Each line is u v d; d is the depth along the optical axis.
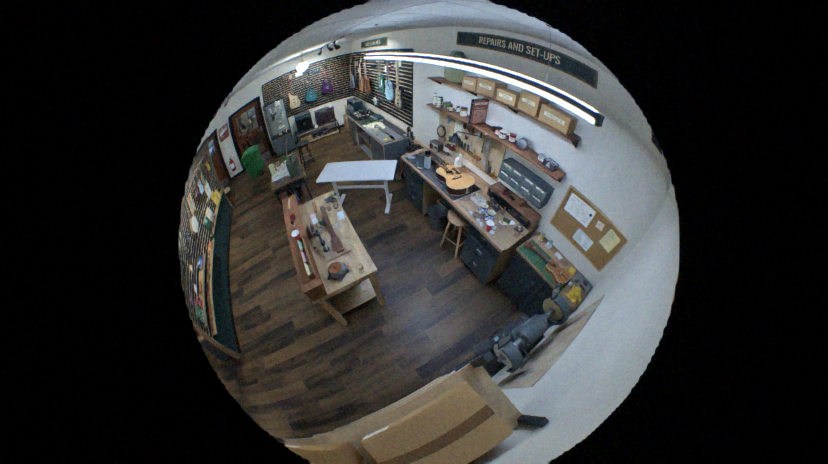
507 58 1.459
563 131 1.331
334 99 4.997
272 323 2.310
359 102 4.543
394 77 3.162
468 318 2.552
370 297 2.443
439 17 0.985
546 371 0.959
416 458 0.389
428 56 1.040
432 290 2.770
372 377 2.073
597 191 1.473
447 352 2.294
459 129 2.617
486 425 0.464
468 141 2.598
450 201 2.461
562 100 0.609
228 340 1.749
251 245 3.060
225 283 2.402
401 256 3.068
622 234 1.366
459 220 2.626
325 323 2.416
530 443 0.370
